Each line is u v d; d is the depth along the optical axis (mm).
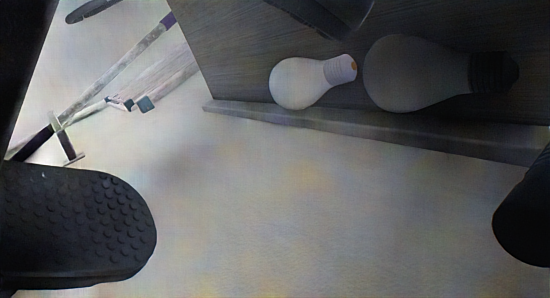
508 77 90
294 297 140
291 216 206
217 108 548
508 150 94
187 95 872
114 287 245
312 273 147
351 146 232
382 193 161
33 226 88
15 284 79
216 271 201
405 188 148
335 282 131
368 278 117
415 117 178
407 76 146
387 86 161
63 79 1570
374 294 107
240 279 180
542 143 76
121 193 108
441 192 123
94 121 1308
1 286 77
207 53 553
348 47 236
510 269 62
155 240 96
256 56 404
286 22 312
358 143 228
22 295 295
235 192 287
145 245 94
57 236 87
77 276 83
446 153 142
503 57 91
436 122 156
